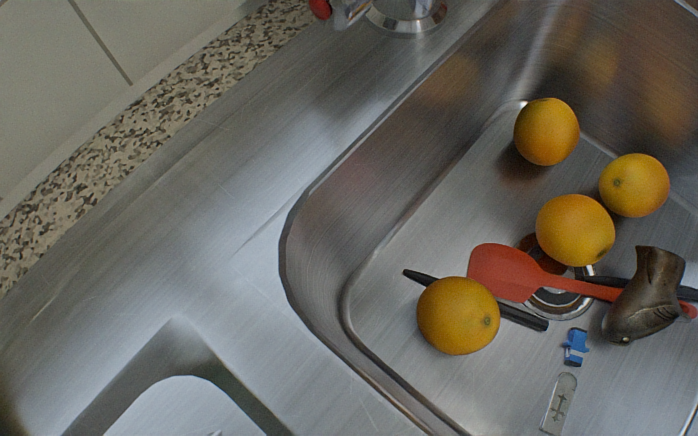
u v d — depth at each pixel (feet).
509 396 0.992
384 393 0.487
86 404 0.475
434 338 0.910
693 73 0.912
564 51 1.152
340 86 0.682
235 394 0.496
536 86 1.306
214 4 0.718
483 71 0.960
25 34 0.474
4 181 0.582
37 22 0.478
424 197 1.233
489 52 0.906
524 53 1.165
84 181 0.628
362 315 1.090
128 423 0.489
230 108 0.666
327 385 0.484
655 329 0.934
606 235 0.952
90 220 0.583
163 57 0.705
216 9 0.730
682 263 0.936
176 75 0.719
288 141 0.637
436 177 1.247
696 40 0.844
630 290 0.986
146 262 0.556
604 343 1.037
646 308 0.921
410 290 1.116
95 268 0.554
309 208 0.631
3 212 0.601
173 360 0.511
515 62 1.173
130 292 0.538
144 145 0.654
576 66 1.165
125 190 0.603
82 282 0.545
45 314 0.526
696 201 1.167
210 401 0.502
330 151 0.627
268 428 0.480
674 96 1.000
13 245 0.583
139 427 0.487
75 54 0.561
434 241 1.176
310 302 0.680
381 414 0.469
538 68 1.239
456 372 1.022
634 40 0.977
